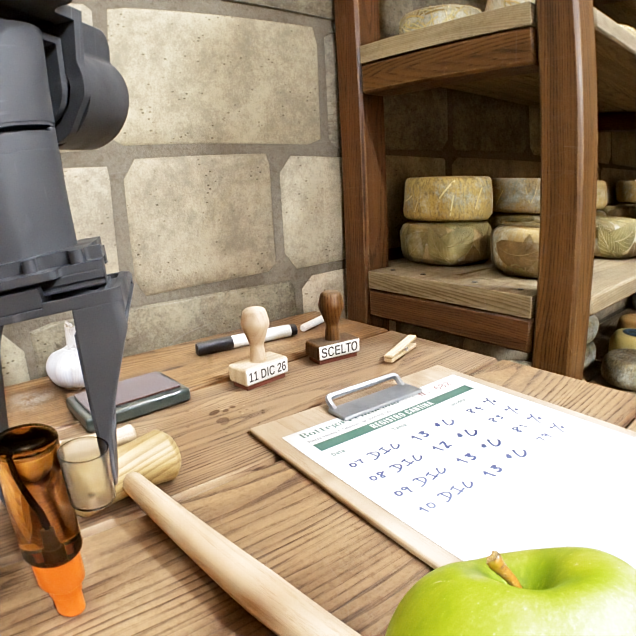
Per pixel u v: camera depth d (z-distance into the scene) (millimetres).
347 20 698
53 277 184
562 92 484
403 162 879
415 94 865
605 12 1239
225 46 631
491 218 994
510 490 303
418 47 614
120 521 306
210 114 639
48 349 567
